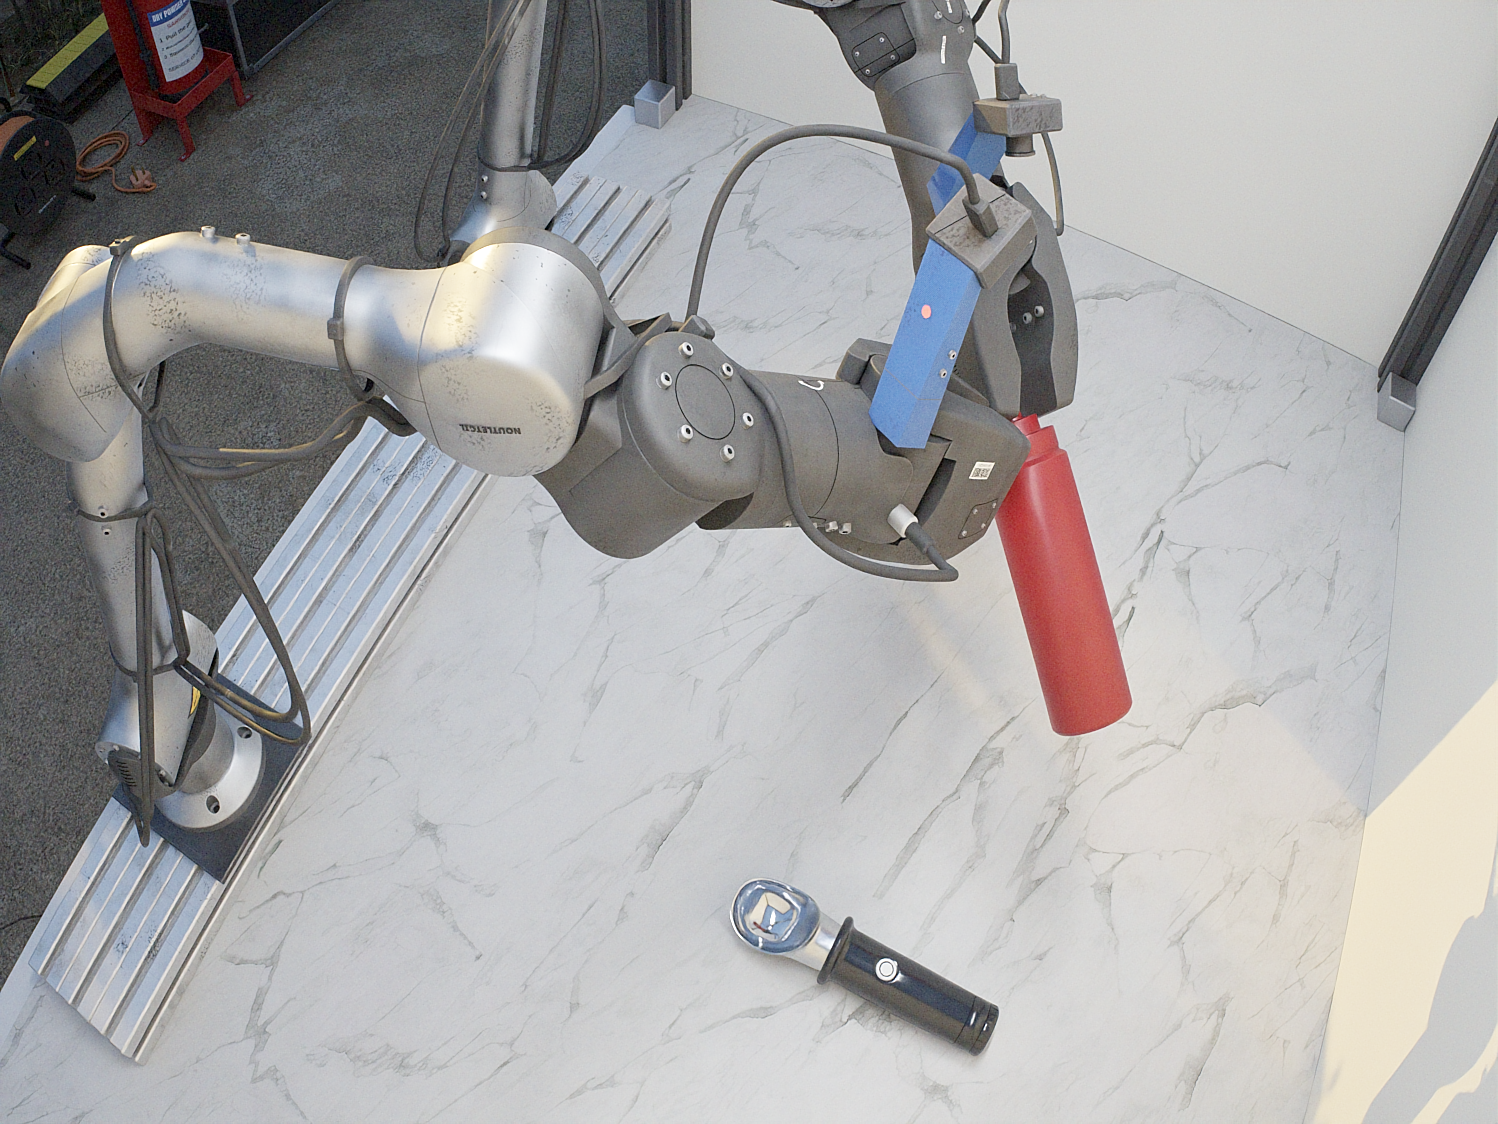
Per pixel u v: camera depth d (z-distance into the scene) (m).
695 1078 0.767
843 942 0.774
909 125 0.671
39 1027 0.740
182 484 0.458
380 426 1.012
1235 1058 0.771
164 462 0.451
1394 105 0.934
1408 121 0.937
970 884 0.848
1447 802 0.711
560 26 0.786
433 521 0.958
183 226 2.429
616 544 0.474
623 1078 0.764
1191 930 0.827
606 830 0.864
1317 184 1.044
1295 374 1.143
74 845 1.636
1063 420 1.091
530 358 0.400
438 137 2.583
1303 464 1.077
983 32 1.115
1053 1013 0.795
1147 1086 0.763
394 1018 0.777
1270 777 0.896
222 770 0.795
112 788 1.696
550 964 0.807
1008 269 0.652
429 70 2.741
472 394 0.406
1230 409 1.110
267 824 0.833
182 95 2.520
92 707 1.772
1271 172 1.064
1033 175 1.218
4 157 2.173
